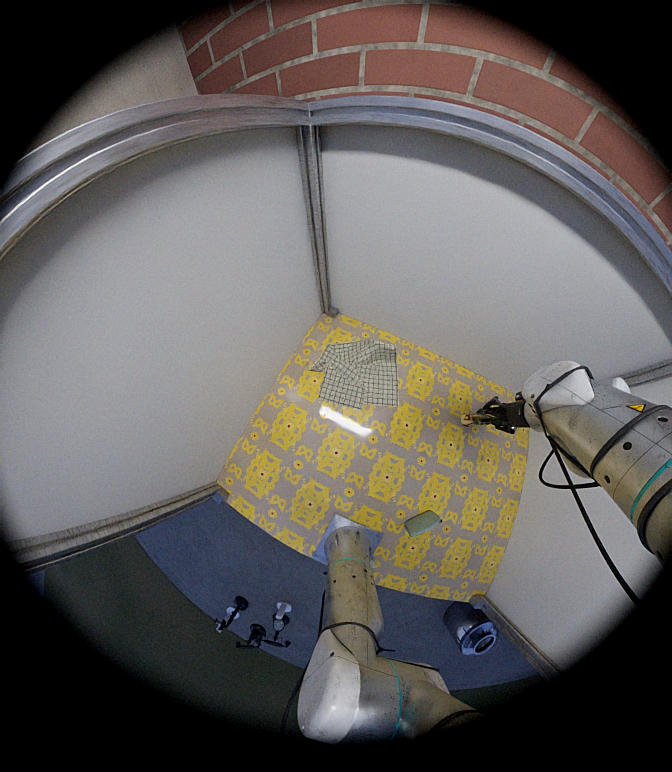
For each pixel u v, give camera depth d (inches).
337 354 24.72
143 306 5.47
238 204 7.27
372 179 9.16
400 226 11.75
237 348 13.62
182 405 9.90
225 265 8.96
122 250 3.54
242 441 19.35
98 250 2.67
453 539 13.71
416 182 8.14
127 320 4.94
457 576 11.22
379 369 23.44
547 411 5.47
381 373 23.41
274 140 5.96
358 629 3.92
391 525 15.20
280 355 21.57
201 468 13.74
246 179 6.58
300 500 16.58
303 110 4.79
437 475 17.53
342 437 19.87
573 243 4.98
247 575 27.45
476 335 17.50
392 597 25.24
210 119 2.48
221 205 6.45
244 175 6.31
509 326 13.74
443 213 9.18
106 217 2.34
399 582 11.76
